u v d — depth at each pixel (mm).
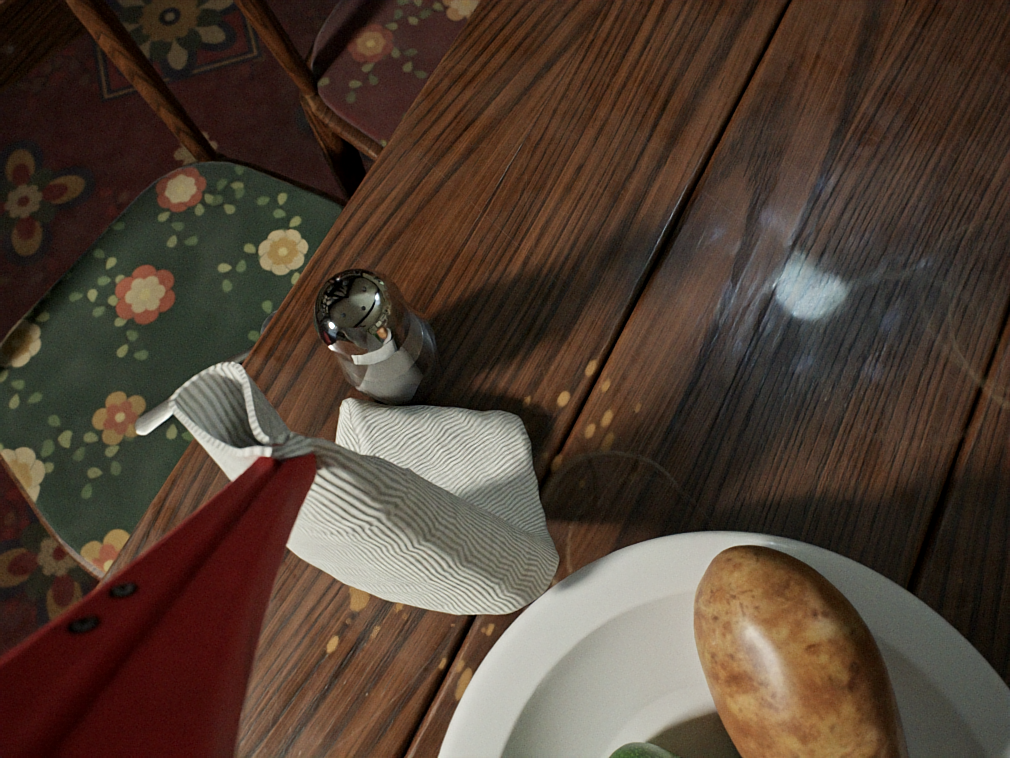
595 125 340
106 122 1256
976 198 318
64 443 606
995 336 299
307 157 1211
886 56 343
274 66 1271
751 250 317
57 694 73
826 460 288
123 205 1203
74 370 626
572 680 248
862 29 348
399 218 331
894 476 284
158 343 629
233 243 654
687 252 318
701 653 224
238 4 595
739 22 353
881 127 332
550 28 359
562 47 355
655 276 316
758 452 290
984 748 228
